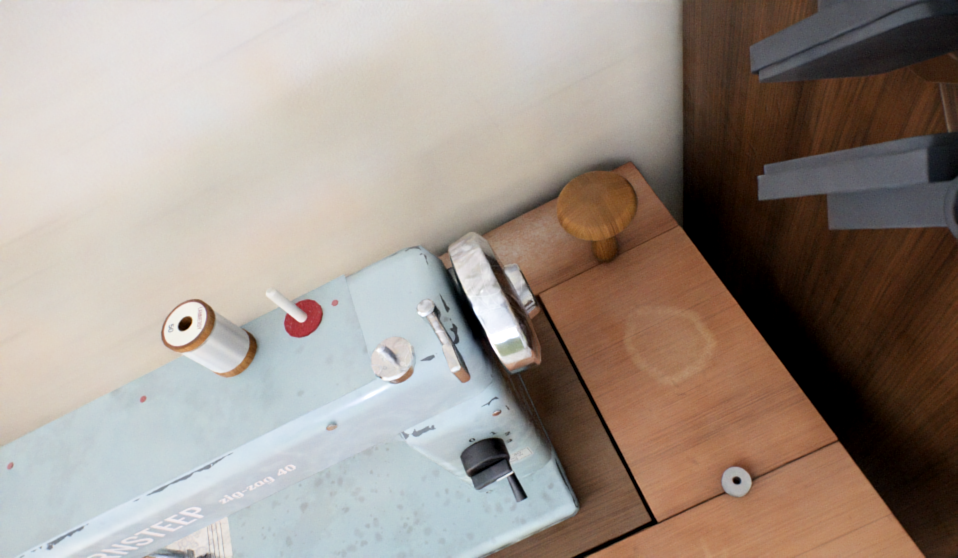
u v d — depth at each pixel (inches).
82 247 20.37
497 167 24.31
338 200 22.73
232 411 13.02
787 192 4.57
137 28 15.66
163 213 20.44
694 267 22.61
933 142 3.53
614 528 19.30
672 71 23.53
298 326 13.49
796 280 21.93
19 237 19.24
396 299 13.15
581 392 21.64
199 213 20.96
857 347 20.00
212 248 22.41
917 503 21.22
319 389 12.64
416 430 14.32
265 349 13.53
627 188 20.70
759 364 20.34
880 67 4.76
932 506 20.29
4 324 21.79
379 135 21.04
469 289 12.83
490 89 21.15
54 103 16.40
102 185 18.83
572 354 22.40
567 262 24.26
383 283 13.45
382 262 13.89
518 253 25.12
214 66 17.14
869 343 19.14
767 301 25.46
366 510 20.83
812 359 23.90
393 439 15.00
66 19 14.94
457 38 19.13
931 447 18.57
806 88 15.99
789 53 4.38
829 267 19.26
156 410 13.62
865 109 14.22
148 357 25.96
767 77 4.70
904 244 15.21
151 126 17.88
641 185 24.93
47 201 18.60
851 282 18.44
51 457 13.86
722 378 20.47
